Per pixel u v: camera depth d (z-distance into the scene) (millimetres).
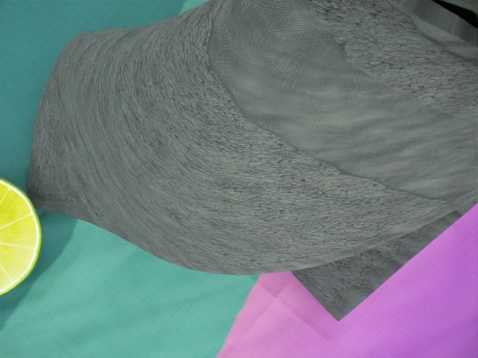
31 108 550
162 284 540
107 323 537
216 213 392
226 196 371
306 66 282
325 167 342
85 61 446
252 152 335
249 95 303
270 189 359
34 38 555
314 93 294
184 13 334
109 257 541
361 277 492
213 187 367
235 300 539
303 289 540
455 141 334
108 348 535
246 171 348
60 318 537
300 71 284
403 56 270
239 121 317
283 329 537
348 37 265
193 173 363
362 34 262
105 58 409
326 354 536
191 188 377
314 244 404
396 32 257
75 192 523
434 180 361
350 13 254
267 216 381
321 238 398
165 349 536
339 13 256
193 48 306
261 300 539
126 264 541
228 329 537
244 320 538
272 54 281
